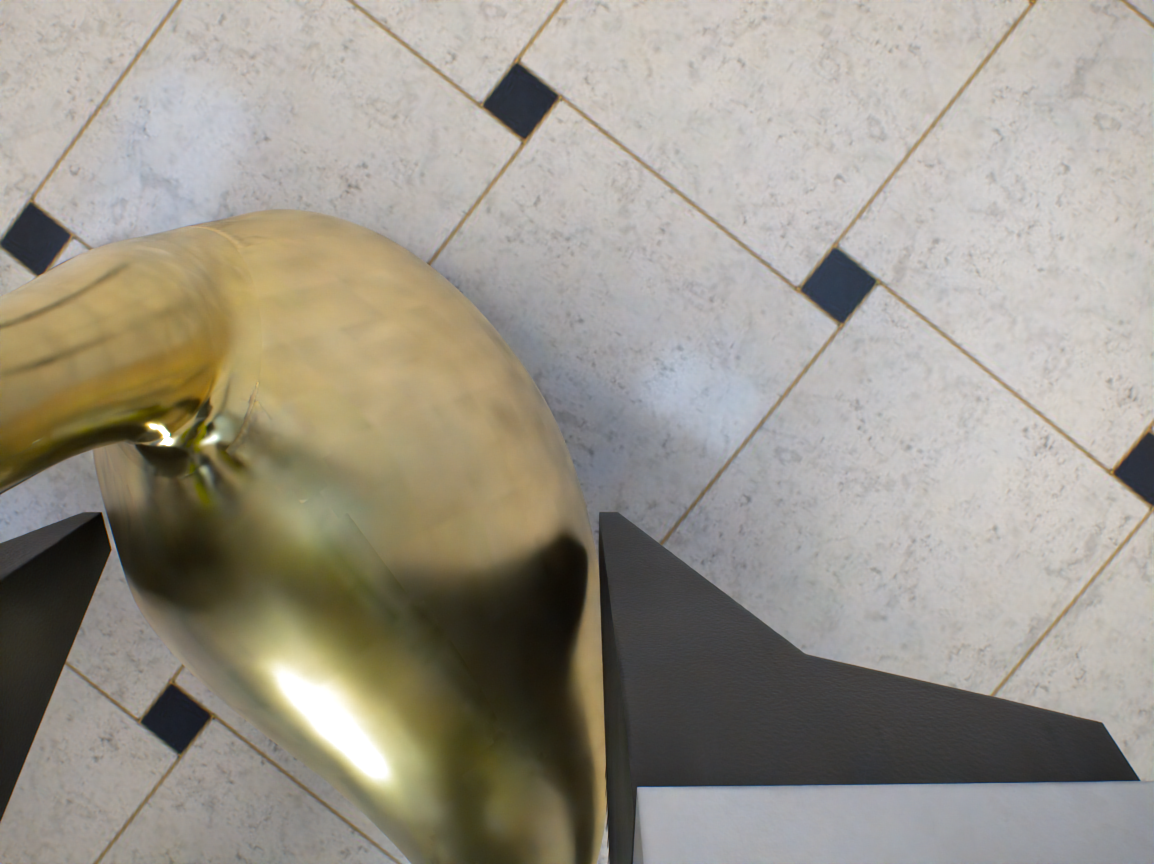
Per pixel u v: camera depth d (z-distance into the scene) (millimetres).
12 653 106
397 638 107
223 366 103
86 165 163
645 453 163
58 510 167
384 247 130
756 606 164
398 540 106
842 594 164
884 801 66
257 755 169
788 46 158
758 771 72
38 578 111
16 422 65
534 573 117
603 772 115
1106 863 62
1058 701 164
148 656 168
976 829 64
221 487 102
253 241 121
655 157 160
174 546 105
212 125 162
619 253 161
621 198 161
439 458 110
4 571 106
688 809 66
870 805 66
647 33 159
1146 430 160
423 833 113
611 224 161
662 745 74
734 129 159
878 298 160
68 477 167
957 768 72
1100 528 162
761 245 160
